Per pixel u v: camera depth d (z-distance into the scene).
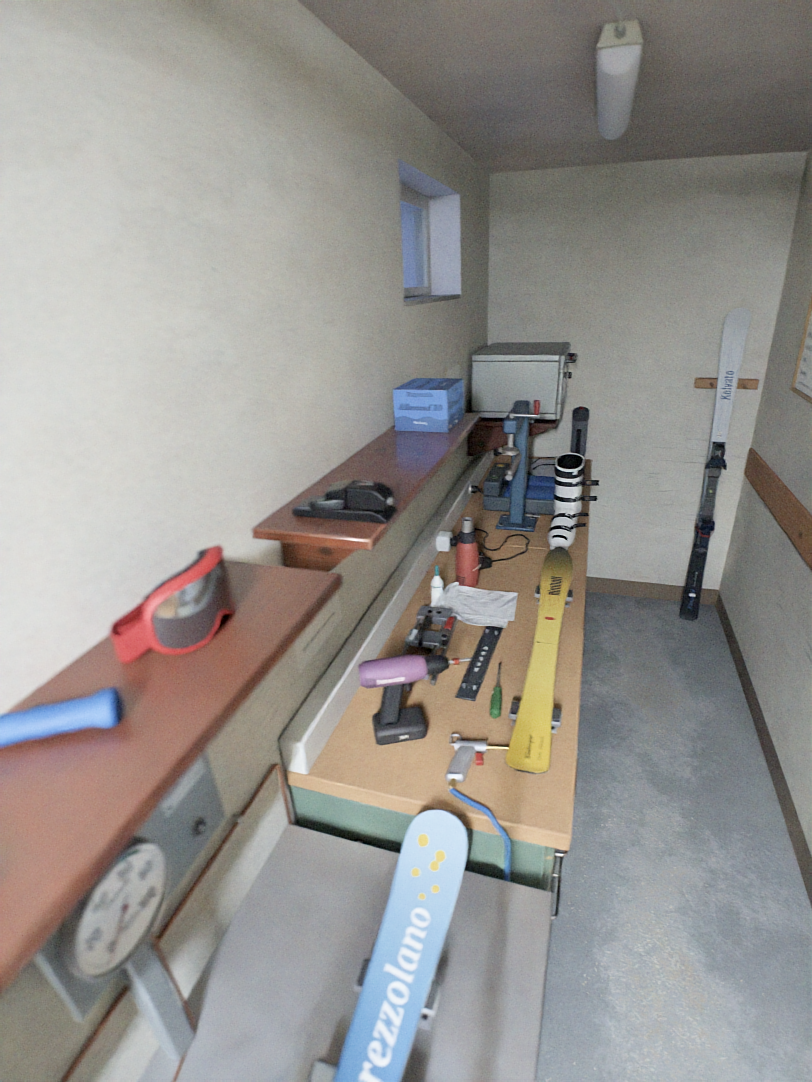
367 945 0.959
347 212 1.268
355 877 1.077
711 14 1.075
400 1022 0.769
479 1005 0.866
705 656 2.892
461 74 1.391
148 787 0.483
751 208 2.480
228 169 0.853
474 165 2.418
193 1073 0.794
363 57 1.256
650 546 3.305
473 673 1.486
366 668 1.196
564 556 1.920
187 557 0.856
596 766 2.276
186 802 0.758
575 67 1.363
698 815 2.036
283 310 1.050
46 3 0.541
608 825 2.022
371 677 1.190
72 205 0.604
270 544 1.088
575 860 1.904
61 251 0.598
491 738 1.278
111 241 0.660
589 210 2.683
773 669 2.278
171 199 0.746
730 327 2.685
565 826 1.059
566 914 1.737
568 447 3.208
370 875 1.080
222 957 0.948
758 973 1.540
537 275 2.878
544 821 1.072
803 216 2.340
